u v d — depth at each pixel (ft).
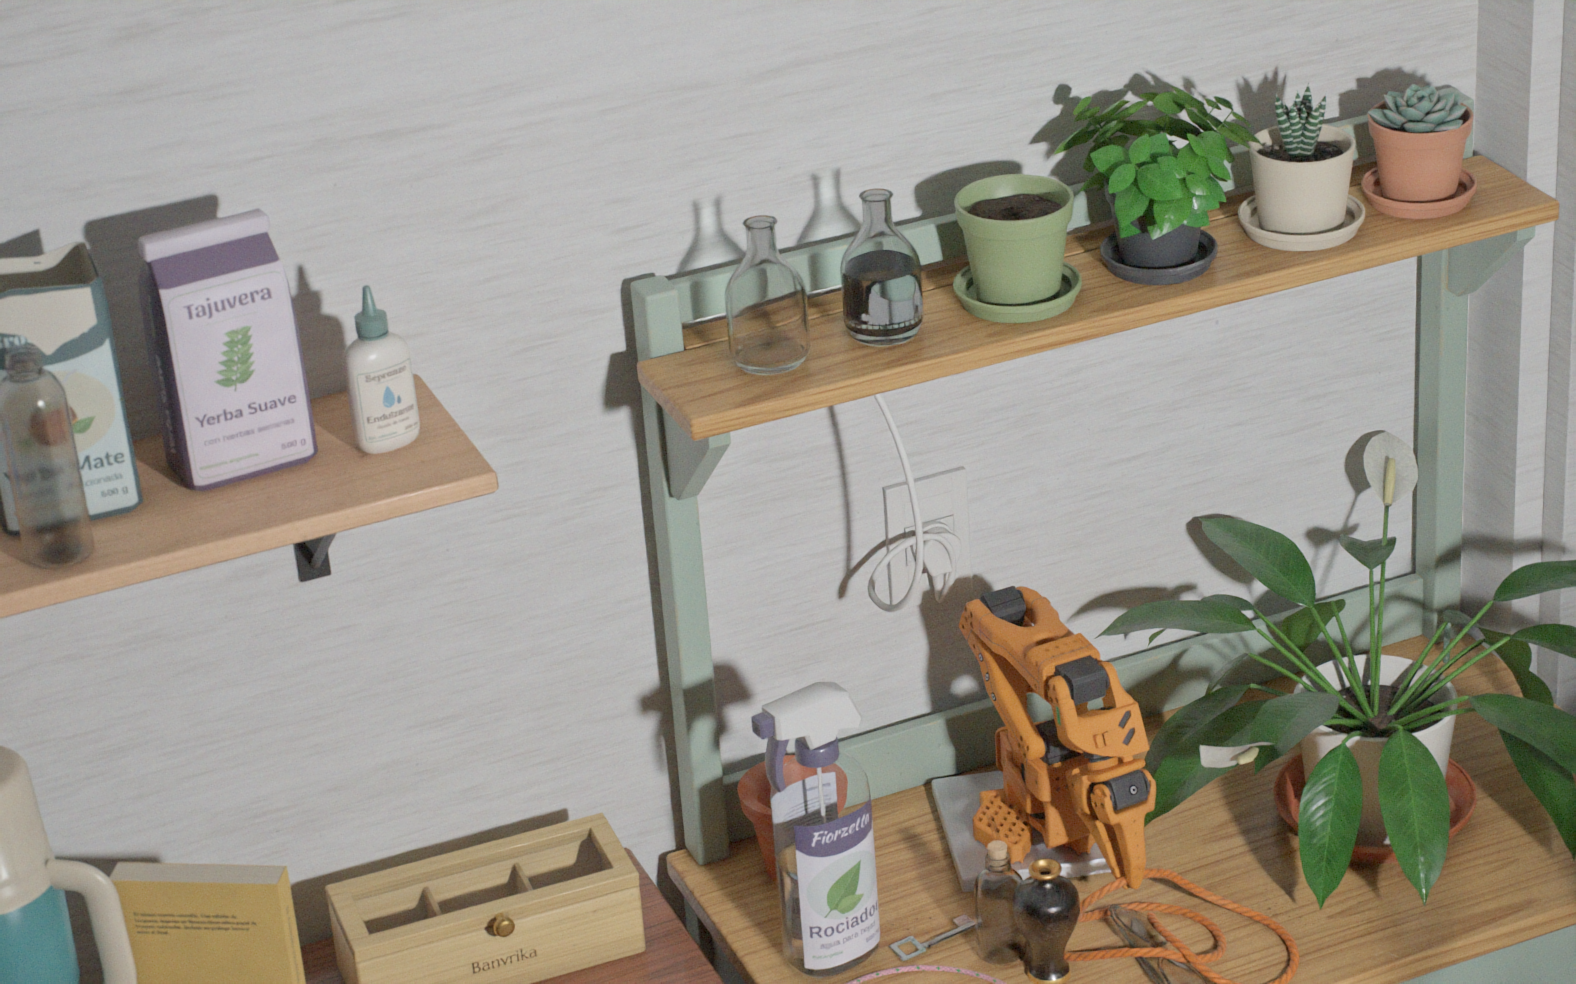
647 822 9.362
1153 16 8.997
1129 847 8.703
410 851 9.069
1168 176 8.554
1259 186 8.948
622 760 9.242
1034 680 8.802
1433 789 8.699
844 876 8.687
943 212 8.966
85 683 8.461
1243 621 9.208
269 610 8.595
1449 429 9.807
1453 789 9.393
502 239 8.448
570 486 8.820
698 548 8.873
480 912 8.630
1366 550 9.528
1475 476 10.060
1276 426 9.740
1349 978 8.729
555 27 8.277
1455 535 9.983
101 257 8.027
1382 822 9.145
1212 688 9.327
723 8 8.449
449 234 8.381
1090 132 8.901
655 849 9.411
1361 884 9.081
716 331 8.689
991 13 8.782
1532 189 9.210
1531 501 9.916
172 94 7.939
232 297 7.824
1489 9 9.388
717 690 9.282
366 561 8.655
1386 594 10.042
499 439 8.675
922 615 9.476
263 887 8.131
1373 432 9.903
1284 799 9.346
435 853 9.106
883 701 9.540
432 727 8.941
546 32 8.273
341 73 8.092
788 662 9.345
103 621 8.413
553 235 8.504
